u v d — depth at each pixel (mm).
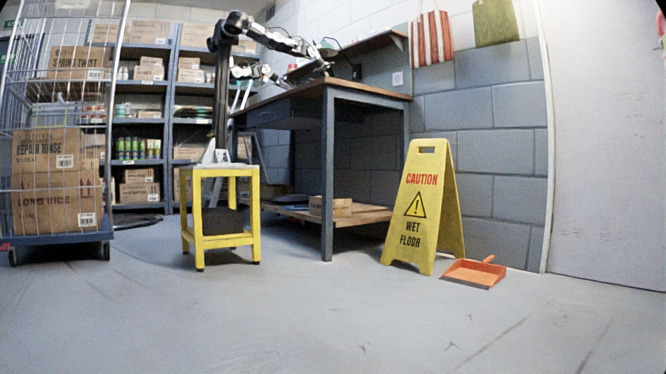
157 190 2935
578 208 1173
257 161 3523
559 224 1255
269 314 1009
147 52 2891
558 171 1253
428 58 1689
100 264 1326
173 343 759
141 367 616
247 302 1096
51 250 1417
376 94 1749
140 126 3144
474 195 1601
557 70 1196
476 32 1427
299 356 763
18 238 1013
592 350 609
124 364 609
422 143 1571
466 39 1548
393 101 1829
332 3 2483
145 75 2748
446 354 747
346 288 1267
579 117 1139
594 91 1057
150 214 2592
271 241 2065
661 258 811
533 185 1328
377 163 2177
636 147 916
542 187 1289
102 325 769
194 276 1324
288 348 801
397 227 1573
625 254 968
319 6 2637
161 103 3270
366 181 2273
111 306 910
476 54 1513
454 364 695
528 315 906
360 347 812
